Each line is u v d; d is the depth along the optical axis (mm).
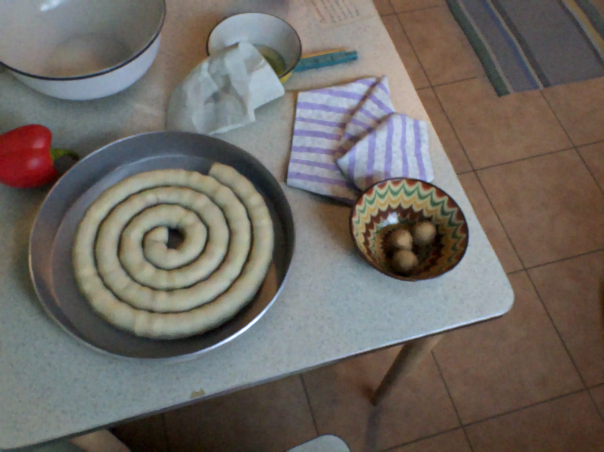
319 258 797
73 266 737
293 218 767
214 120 853
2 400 689
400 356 1116
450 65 1993
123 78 827
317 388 1461
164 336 709
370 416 1438
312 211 831
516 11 2122
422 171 864
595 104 1947
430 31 2061
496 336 1552
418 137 896
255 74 854
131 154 834
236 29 934
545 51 2038
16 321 733
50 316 689
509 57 2016
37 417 683
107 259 738
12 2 884
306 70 954
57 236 787
